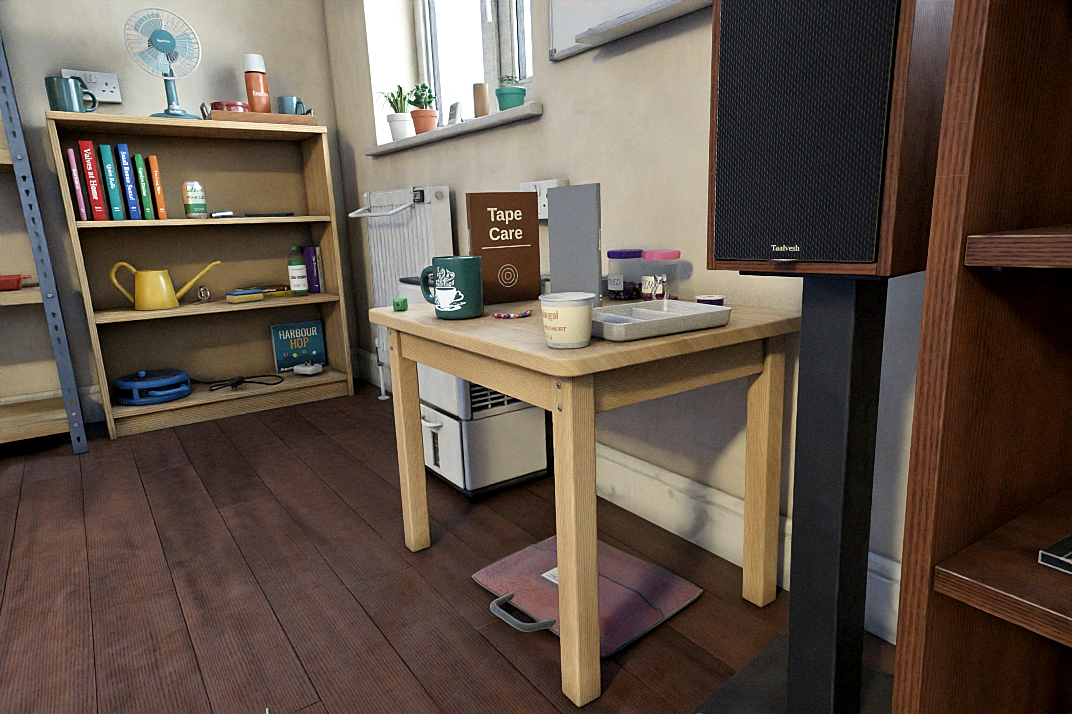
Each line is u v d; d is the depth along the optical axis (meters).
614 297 1.292
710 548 1.331
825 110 0.607
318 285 2.651
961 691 0.568
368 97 2.416
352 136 2.603
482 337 0.945
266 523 1.538
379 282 2.356
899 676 0.534
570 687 0.935
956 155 0.443
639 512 1.495
